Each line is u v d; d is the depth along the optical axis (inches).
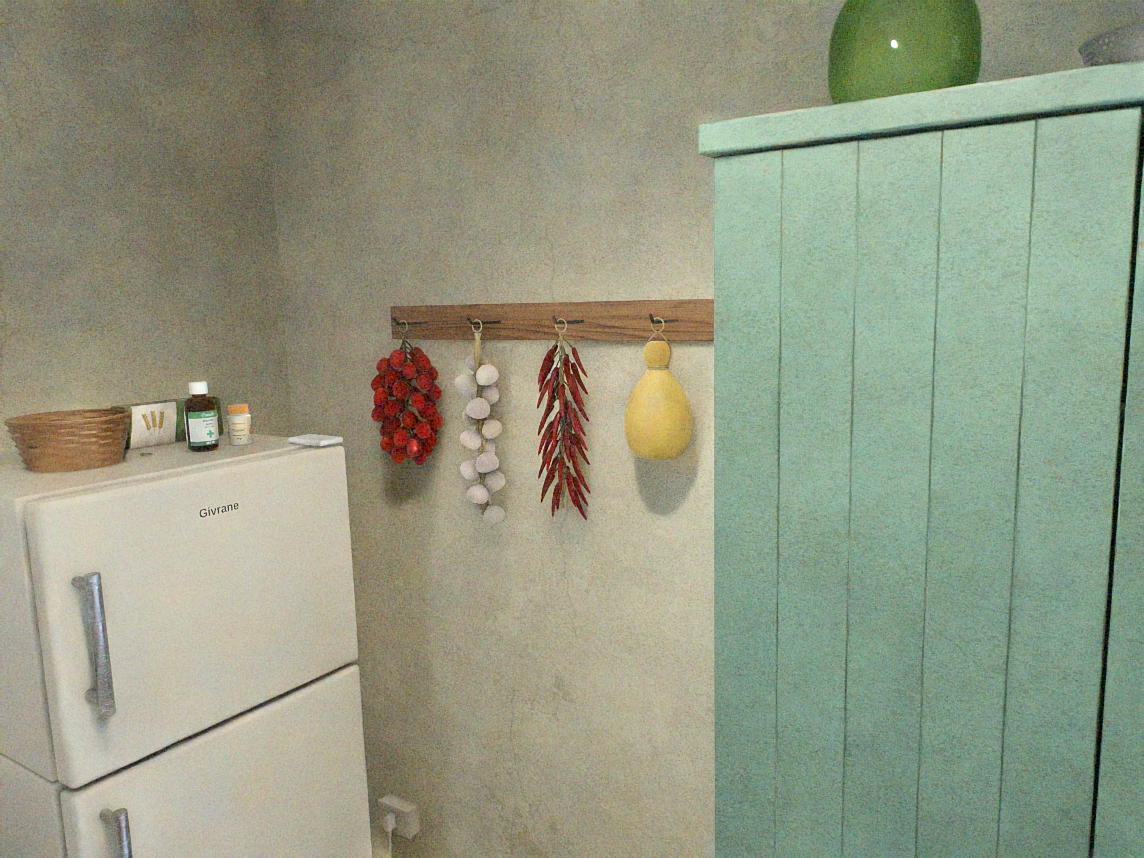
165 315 83.83
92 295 78.10
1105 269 36.82
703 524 69.74
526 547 80.35
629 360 71.39
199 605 61.00
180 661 60.09
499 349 78.80
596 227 71.33
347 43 83.84
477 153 77.03
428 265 82.11
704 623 70.99
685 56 64.96
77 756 54.73
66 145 75.46
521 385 77.98
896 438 42.63
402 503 88.67
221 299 88.60
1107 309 36.99
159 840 59.69
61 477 59.50
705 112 64.72
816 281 43.72
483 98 75.81
